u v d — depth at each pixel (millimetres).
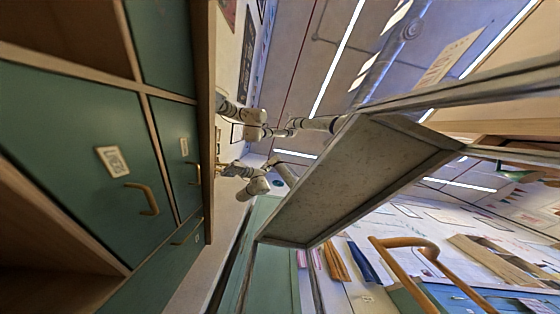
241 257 982
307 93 2563
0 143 101
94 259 208
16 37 151
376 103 277
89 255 198
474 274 1650
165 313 522
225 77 1166
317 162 422
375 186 506
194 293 595
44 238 167
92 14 139
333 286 1200
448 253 1936
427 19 1955
